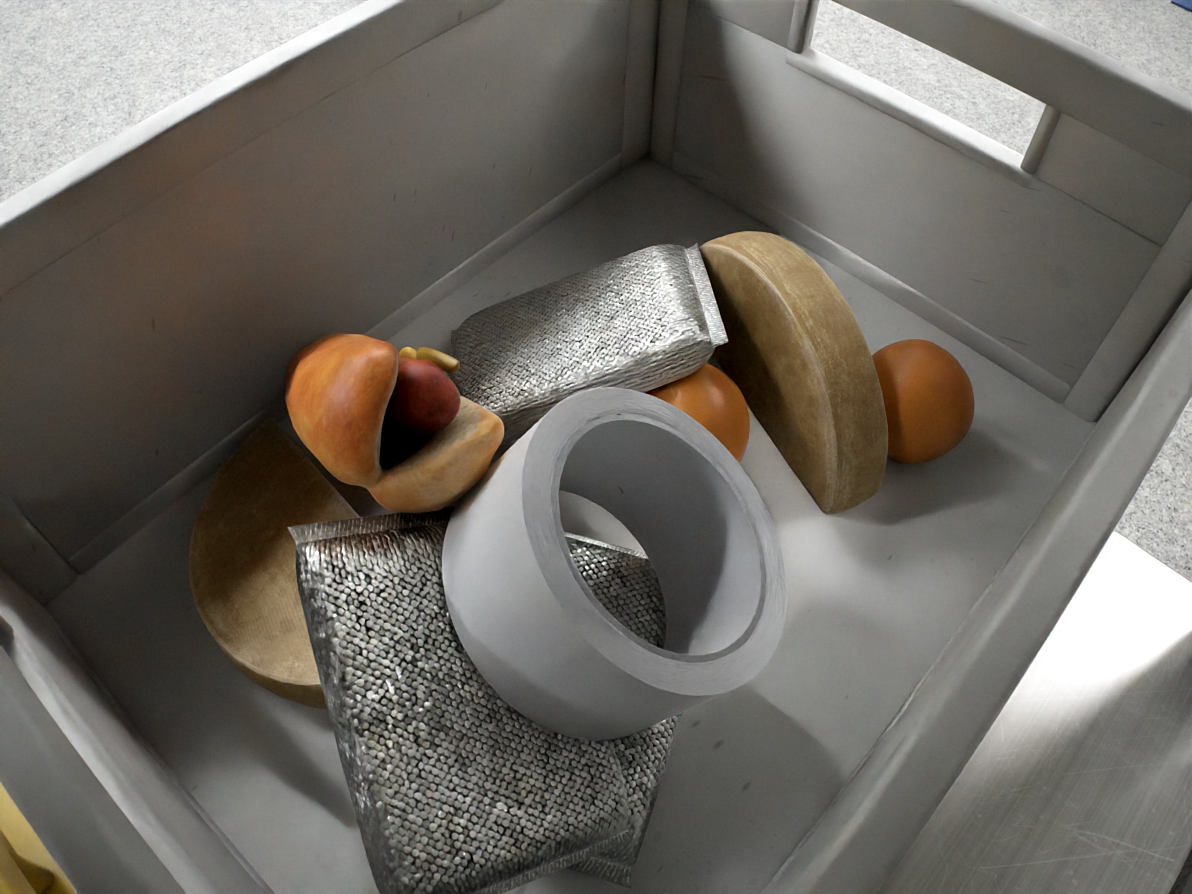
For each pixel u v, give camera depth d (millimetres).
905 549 381
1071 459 408
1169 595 564
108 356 318
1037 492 398
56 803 167
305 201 350
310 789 321
